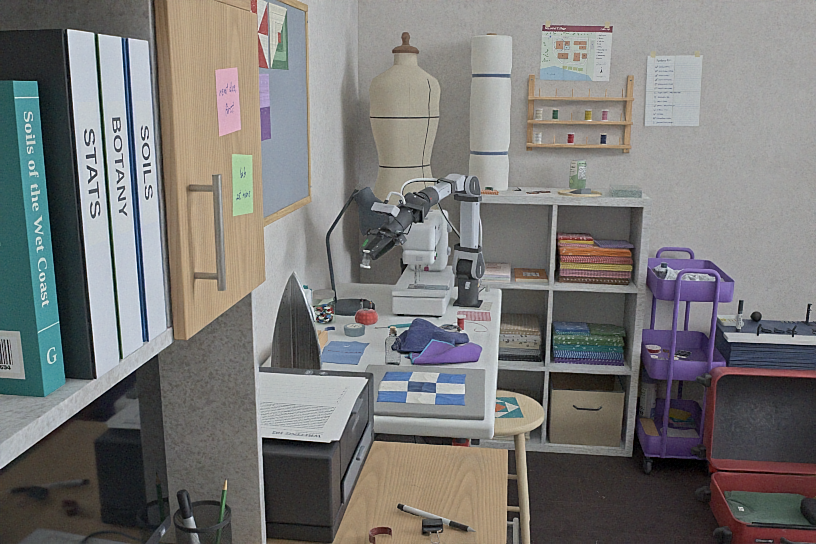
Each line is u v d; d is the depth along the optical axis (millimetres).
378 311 2519
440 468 1461
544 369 3111
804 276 3205
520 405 2482
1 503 694
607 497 2822
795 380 2818
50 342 642
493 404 1775
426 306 2433
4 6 776
